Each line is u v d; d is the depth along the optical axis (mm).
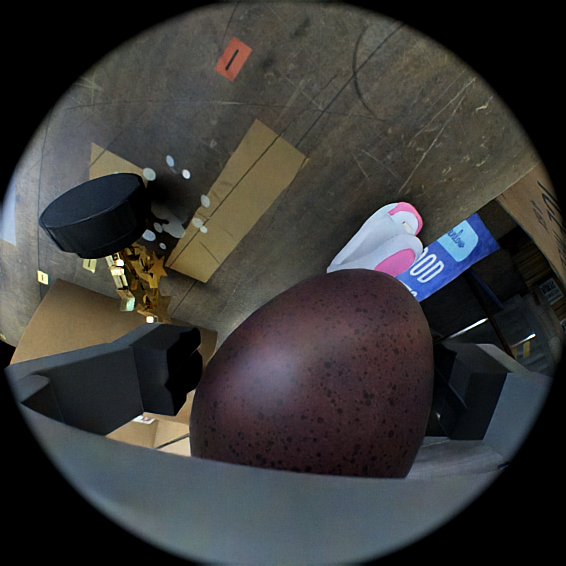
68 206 153
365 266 211
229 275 280
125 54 127
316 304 54
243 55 135
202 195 206
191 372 66
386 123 164
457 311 1590
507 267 1515
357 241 223
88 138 165
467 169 187
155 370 55
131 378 54
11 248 240
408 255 193
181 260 261
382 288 57
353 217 224
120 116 157
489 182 194
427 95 149
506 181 191
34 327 235
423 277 566
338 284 58
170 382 57
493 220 1243
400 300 55
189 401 293
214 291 300
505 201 541
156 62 134
